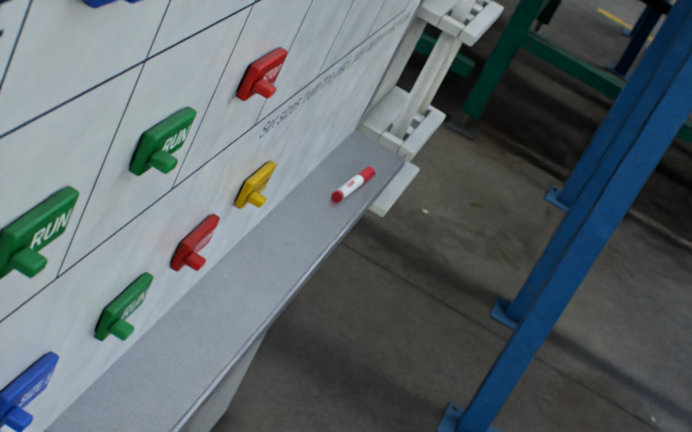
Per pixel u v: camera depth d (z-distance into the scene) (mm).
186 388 1304
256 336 1425
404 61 2278
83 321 1079
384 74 2006
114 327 1122
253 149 1362
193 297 1446
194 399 1295
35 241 801
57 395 1136
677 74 2662
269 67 1159
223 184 1315
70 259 942
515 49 4625
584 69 4580
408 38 2158
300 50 1311
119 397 1246
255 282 1532
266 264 1578
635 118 3408
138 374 1288
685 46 3307
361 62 1735
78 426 1186
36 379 987
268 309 1496
